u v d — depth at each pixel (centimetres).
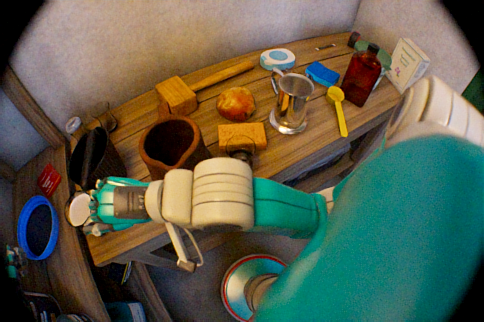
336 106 59.4
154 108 61.8
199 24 56.7
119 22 43.0
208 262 119.1
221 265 118.4
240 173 20.5
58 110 50.3
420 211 5.1
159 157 44.8
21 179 49.3
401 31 65.1
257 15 63.1
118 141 56.7
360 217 7.2
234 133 53.9
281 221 22.9
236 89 56.4
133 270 77.4
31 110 39.5
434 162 5.7
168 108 39.4
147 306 70.9
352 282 5.0
